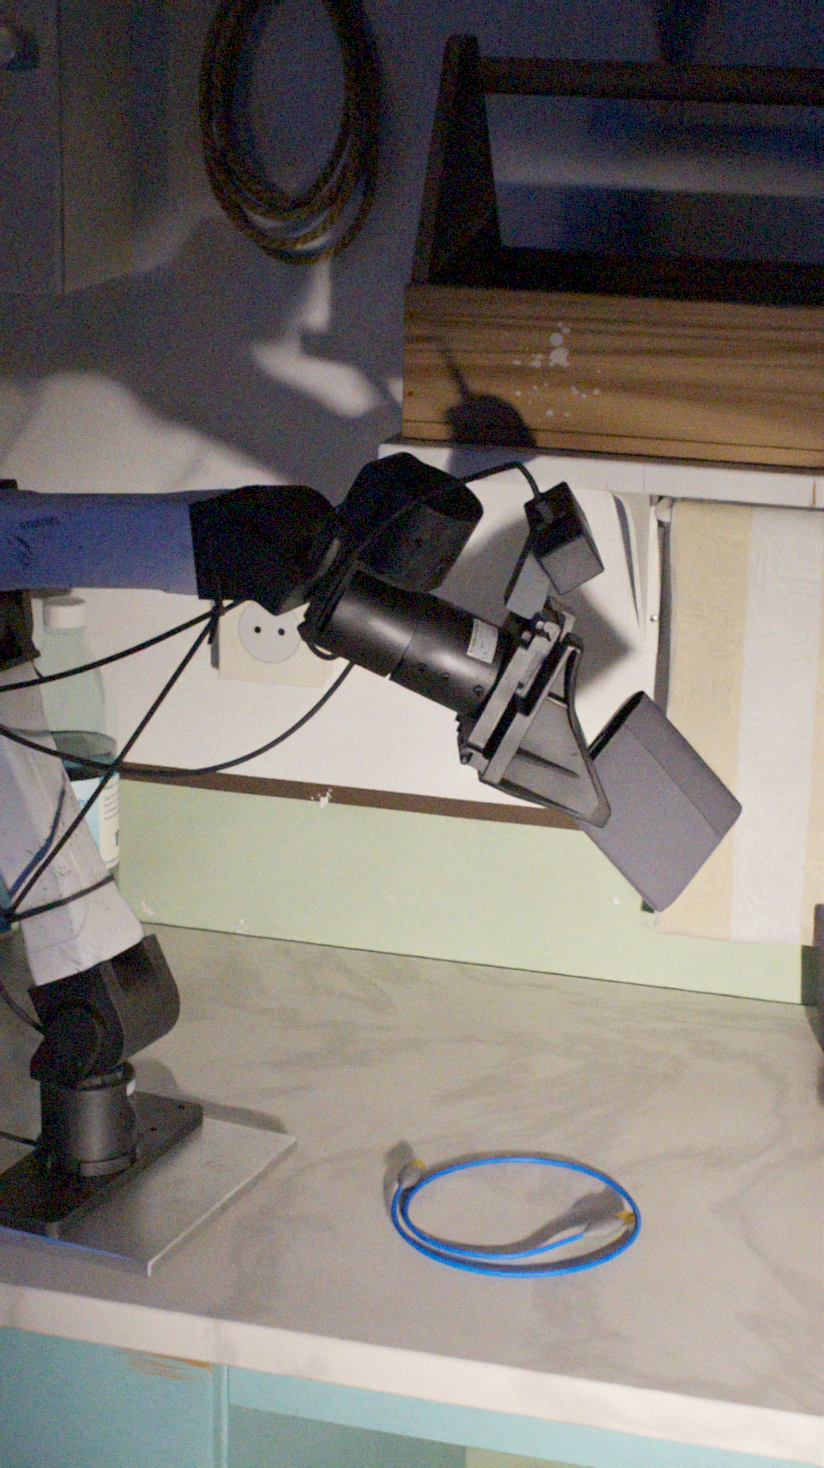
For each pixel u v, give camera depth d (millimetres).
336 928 2299
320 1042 2110
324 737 2256
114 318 2210
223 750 2285
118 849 2265
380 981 2227
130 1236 1784
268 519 1649
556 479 1841
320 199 2101
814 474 1796
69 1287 1741
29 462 2265
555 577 1604
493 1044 2112
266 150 2137
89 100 2078
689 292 2008
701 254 2063
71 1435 1784
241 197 2112
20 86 2026
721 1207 1859
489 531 2168
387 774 2249
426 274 1866
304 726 2258
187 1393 1749
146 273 2192
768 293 1992
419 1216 1841
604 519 2139
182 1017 2152
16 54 1993
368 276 2141
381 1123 1976
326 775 2264
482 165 1966
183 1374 1746
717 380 1813
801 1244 1810
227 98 2126
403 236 2124
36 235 2054
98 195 2112
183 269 2182
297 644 2201
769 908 2119
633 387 1831
